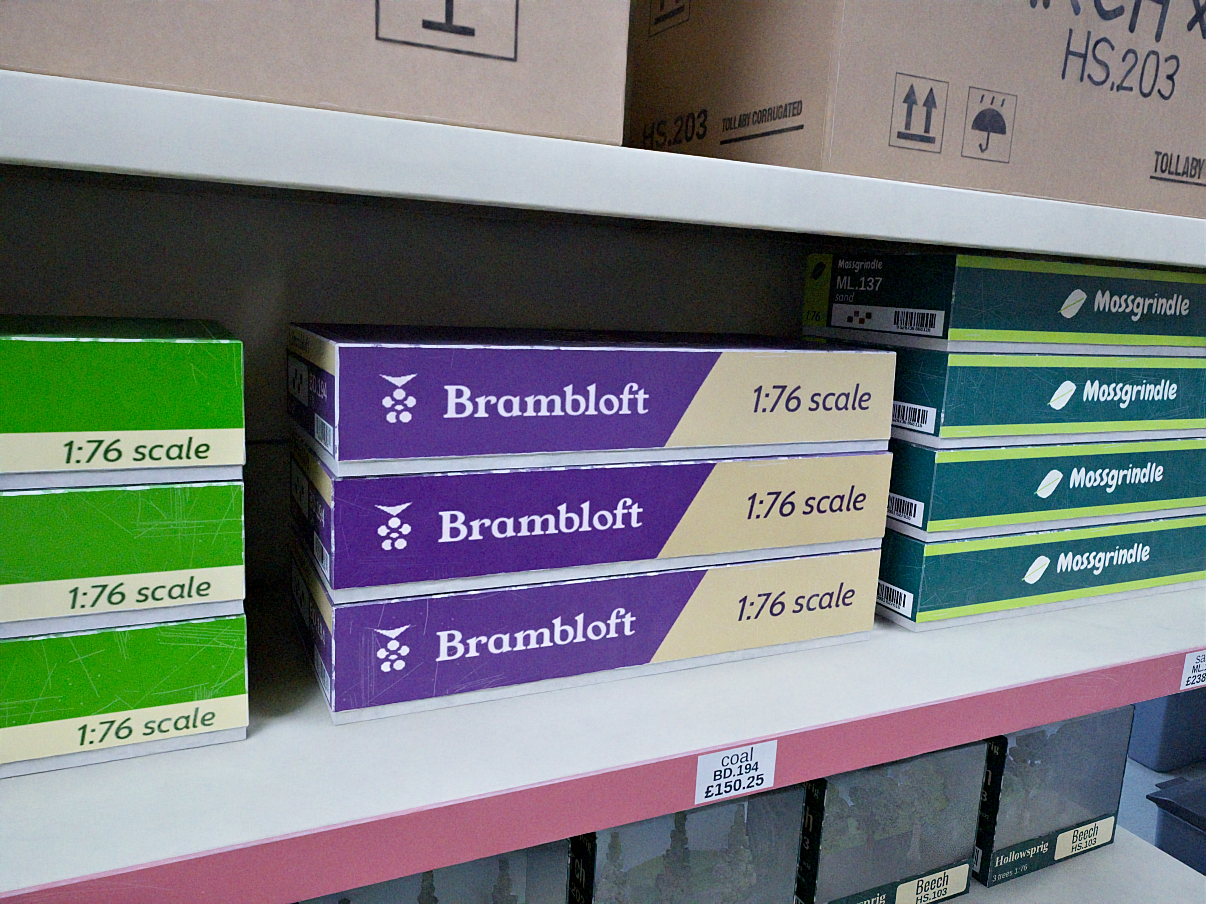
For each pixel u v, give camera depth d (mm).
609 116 414
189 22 339
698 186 434
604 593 498
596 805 420
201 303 590
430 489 444
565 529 480
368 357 418
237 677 421
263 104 347
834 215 471
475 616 467
